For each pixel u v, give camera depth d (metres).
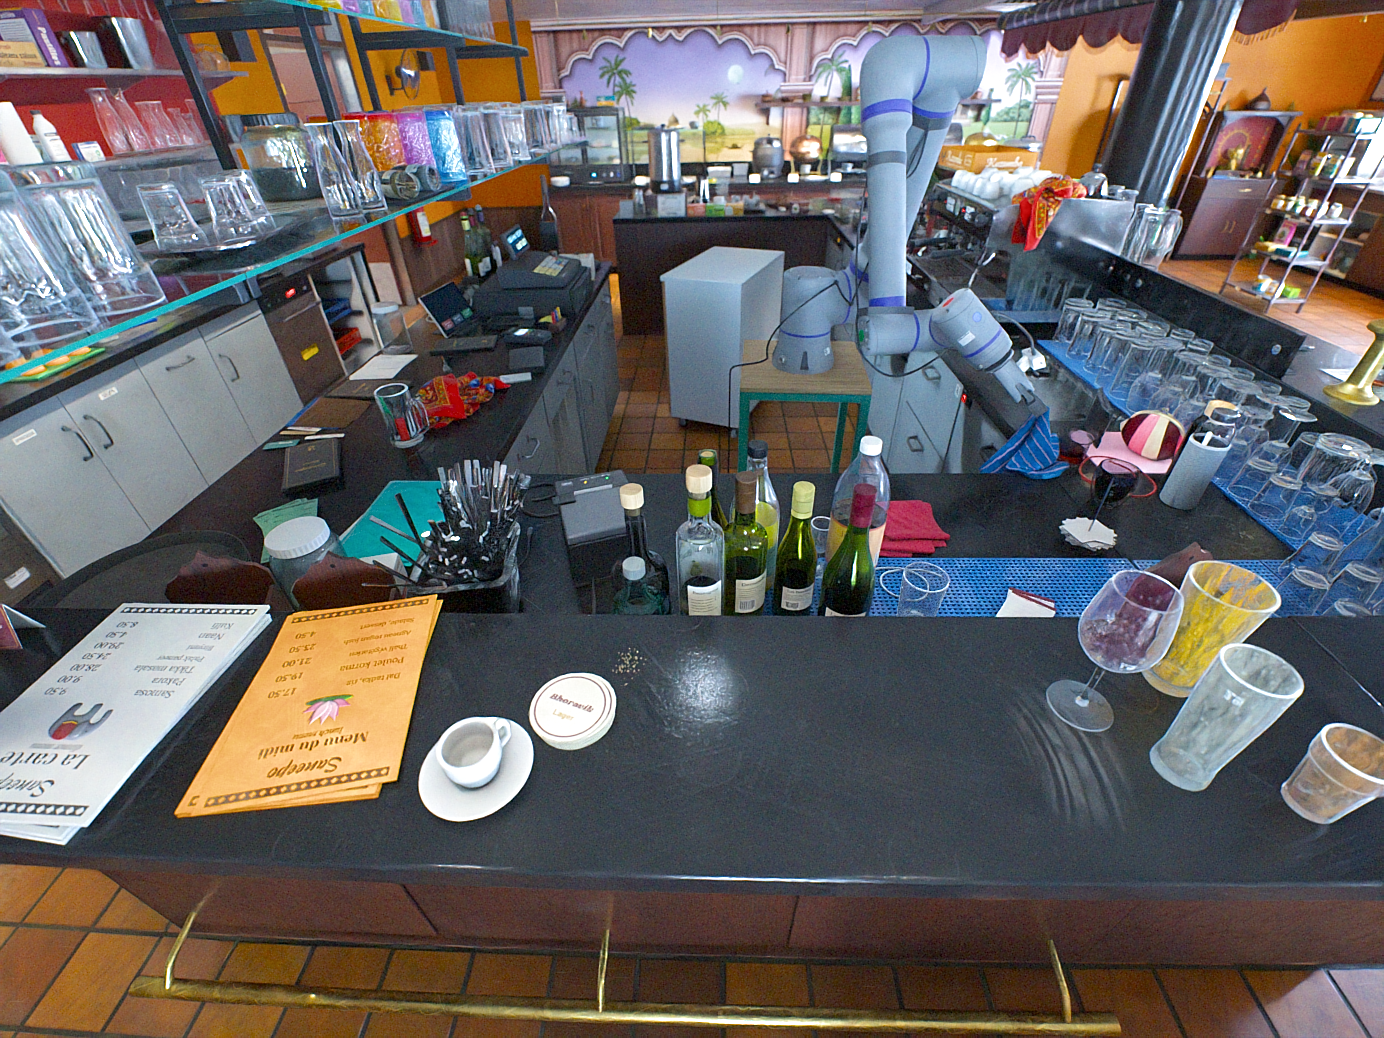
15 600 1.953
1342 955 1.238
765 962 1.390
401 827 0.603
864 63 1.280
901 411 2.667
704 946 1.291
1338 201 5.697
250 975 1.382
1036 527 1.240
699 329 3.151
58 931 1.459
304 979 1.376
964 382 1.905
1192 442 1.213
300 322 3.324
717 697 0.725
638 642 0.800
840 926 1.173
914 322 1.404
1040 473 1.385
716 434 3.510
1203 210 6.268
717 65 6.036
